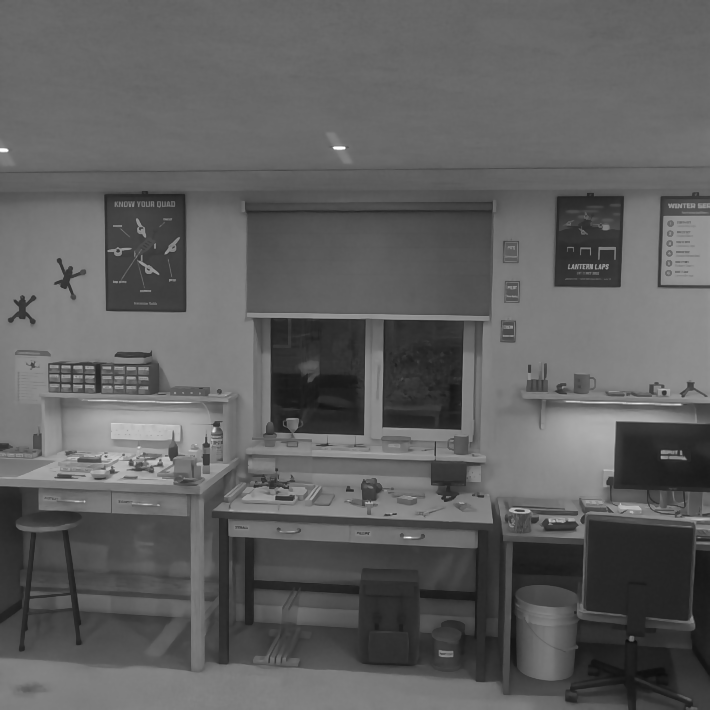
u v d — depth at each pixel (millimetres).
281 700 3745
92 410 4668
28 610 4472
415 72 2384
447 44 2111
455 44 2111
